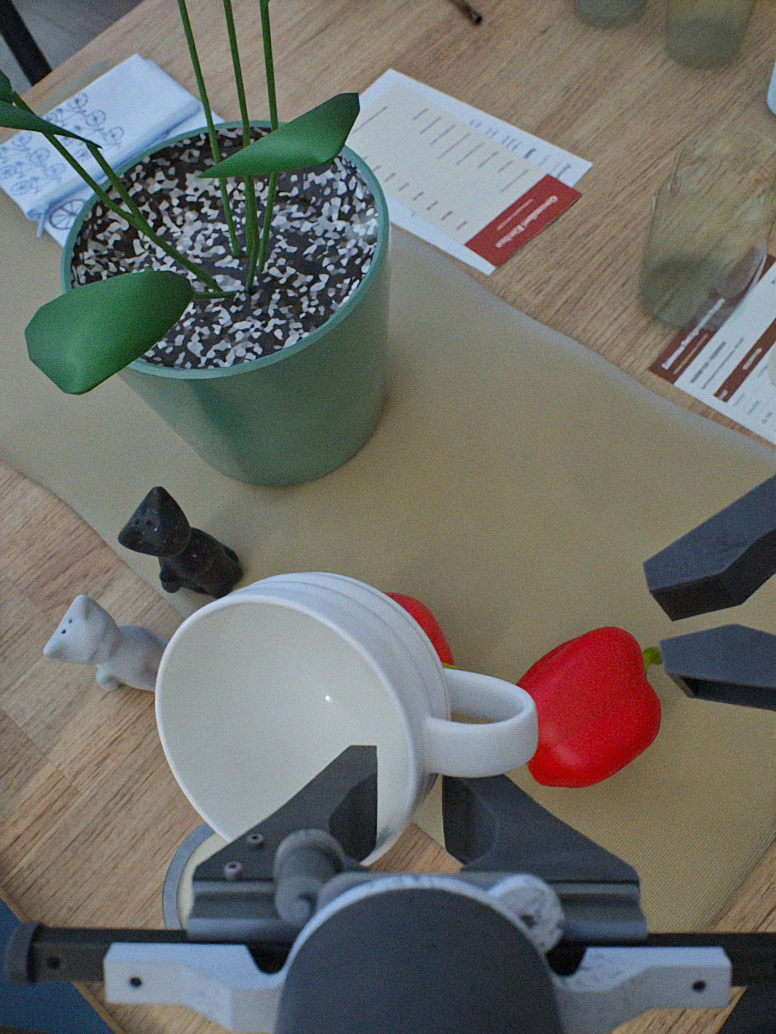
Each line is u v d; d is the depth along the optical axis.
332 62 0.802
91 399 0.663
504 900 0.179
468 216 0.701
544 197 0.701
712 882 0.476
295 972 0.167
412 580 0.572
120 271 0.532
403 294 0.673
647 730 0.457
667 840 0.487
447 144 0.738
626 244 0.673
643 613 0.545
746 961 0.190
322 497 0.606
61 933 0.196
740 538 0.234
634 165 0.707
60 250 0.735
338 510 0.600
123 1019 0.482
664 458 0.588
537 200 0.700
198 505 0.613
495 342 0.643
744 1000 0.702
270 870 0.207
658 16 0.780
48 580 0.605
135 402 0.658
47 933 0.196
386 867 0.501
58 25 2.099
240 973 0.182
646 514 0.572
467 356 0.641
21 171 0.756
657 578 0.241
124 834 0.525
